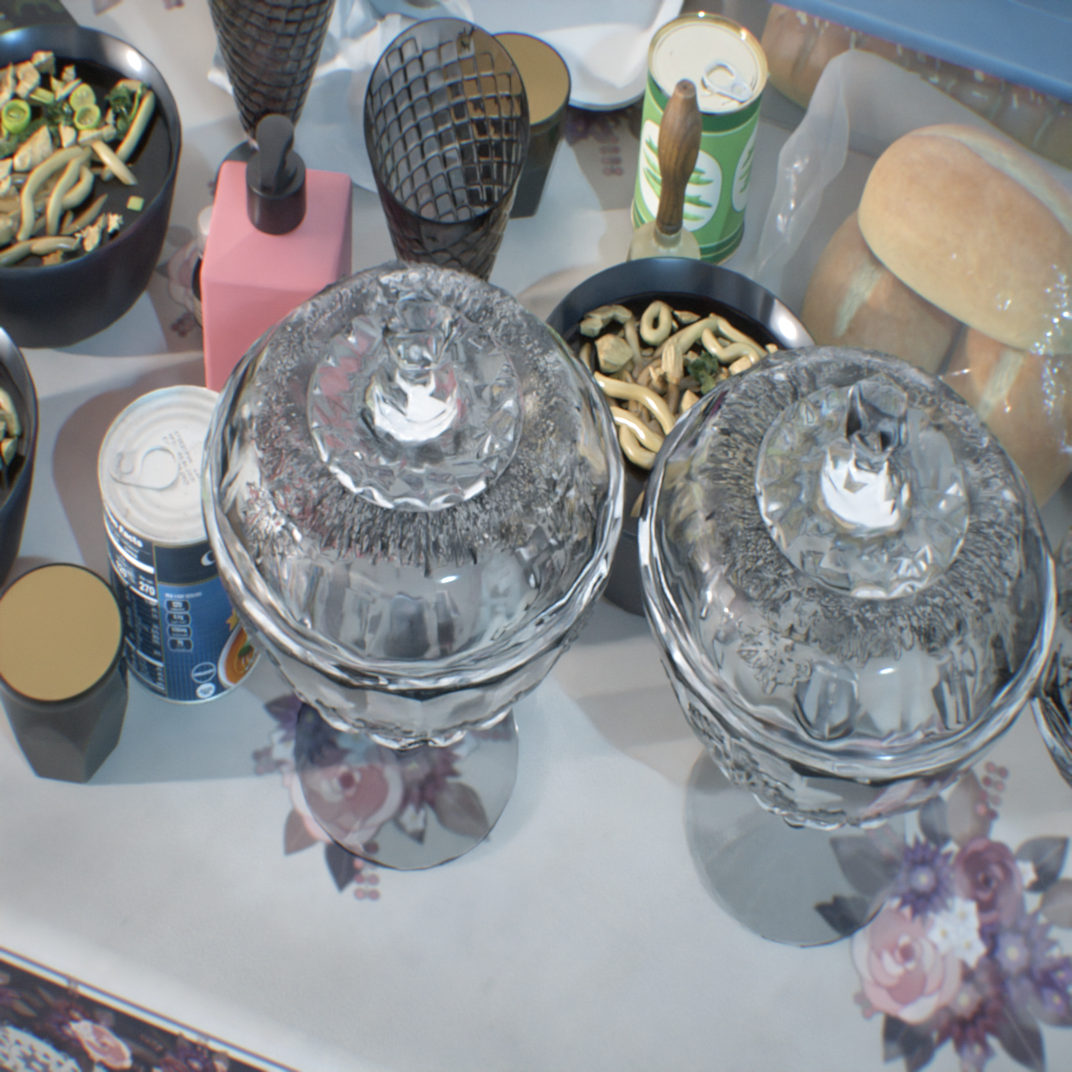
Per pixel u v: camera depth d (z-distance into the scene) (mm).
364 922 1139
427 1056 1092
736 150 1345
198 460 1151
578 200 1429
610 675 1233
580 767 1199
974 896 1170
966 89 1429
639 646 1244
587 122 1469
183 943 1117
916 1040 1122
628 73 1488
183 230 1394
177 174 1420
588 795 1190
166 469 1147
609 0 1533
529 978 1128
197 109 1453
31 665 1118
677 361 1252
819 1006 1130
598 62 1497
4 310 1277
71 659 1121
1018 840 1190
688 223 1376
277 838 1163
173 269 1375
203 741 1192
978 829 1193
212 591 1150
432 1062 1089
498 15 1517
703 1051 1112
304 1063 1081
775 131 1476
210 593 1150
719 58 1350
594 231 1415
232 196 1228
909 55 1439
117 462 1145
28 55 1370
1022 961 1150
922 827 1191
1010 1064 1117
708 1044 1114
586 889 1159
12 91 1345
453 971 1127
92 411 1310
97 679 1116
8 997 1155
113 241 1266
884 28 1380
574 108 1475
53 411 1308
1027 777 1213
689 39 1356
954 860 1181
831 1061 1113
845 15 1384
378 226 1405
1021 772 1214
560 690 1225
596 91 1482
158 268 1375
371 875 1155
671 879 1165
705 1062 1108
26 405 1218
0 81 1356
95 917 1120
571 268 1396
